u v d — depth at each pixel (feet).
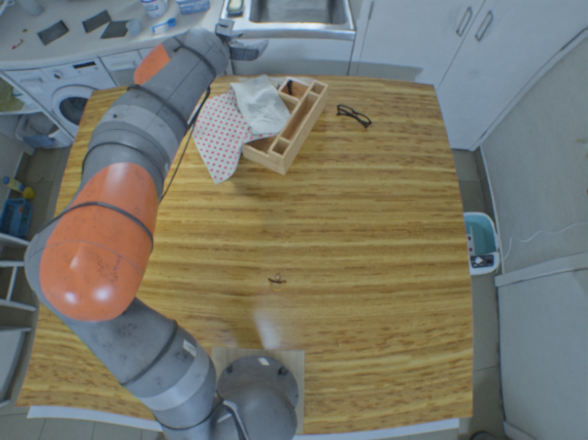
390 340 2.954
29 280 0.943
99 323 1.150
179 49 1.556
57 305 0.881
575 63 3.445
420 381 2.788
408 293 3.113
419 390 2.754
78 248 0.850
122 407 2.659
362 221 3.376
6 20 4.064
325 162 3.608
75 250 0.847
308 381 2.827
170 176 3.555
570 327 3.505
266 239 3.312
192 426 1.245
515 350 4.543
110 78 4.517
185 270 3.197
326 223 3.370
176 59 1.452
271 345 2.952
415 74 4.439
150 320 1.284
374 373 2.841
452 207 3.429
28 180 6.289
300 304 3.091
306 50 4.118
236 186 3.510
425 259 3.231
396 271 3.193
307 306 3.084
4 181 5.563
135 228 1.022
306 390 2.794
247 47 2.183
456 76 4.344
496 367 4.908
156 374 1.133
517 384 4.366
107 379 2.756
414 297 3.098
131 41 3.752
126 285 0.957
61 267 0.830
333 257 3.249
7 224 5.726
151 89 1.370
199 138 3.716
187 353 1.262
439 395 2.720
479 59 3.895
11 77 4.143
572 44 3.411
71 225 0.893
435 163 3.617
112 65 4.178
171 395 1.156
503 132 5.262
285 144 3.314
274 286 3.151
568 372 3.519
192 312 3.052
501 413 4.606
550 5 2.960
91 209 0.930
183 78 1.455
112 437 4.488
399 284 3.147
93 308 0.895
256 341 2.965
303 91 3.791
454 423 2.608
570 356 3.494
